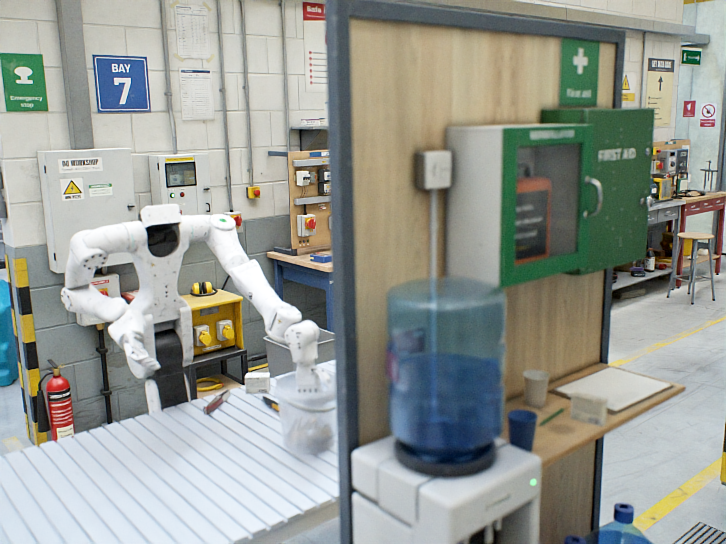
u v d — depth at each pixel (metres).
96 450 2.201
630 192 2.081
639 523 3.055
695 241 6.471
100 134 3.800
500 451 1.640
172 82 4.019
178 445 2.225
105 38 3.746
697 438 3.841
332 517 1.926
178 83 4.043
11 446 3.898
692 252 6.735
